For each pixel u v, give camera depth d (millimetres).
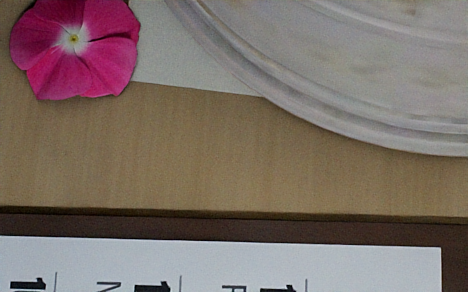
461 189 416
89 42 432
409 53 358
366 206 416
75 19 436
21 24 440
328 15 351
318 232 411
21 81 436
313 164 421
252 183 420
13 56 435
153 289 408
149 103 431
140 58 436
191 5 426
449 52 352
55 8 438
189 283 408
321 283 406
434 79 371
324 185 419
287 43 387
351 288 405
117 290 408
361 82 387
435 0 321
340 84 394
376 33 349
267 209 417
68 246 413
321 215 416
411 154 421
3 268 412
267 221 413
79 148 427
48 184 424
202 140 426
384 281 405
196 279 408
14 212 421
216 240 412
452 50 350
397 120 403
